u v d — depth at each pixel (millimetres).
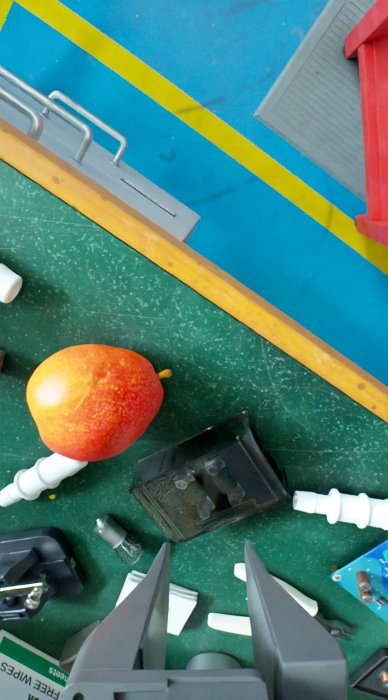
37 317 288
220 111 916
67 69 905
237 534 349
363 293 1044
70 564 361
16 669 403
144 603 160
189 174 970
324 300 1058
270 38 856
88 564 376
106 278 274
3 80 655
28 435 326
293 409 300
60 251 270
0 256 274
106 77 906
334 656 131
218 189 978
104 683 123
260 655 163
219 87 898
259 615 164
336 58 857
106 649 137
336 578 345
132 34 871
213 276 269
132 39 875
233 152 945
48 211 261
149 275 271
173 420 311
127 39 875
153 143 951
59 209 260
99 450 244
